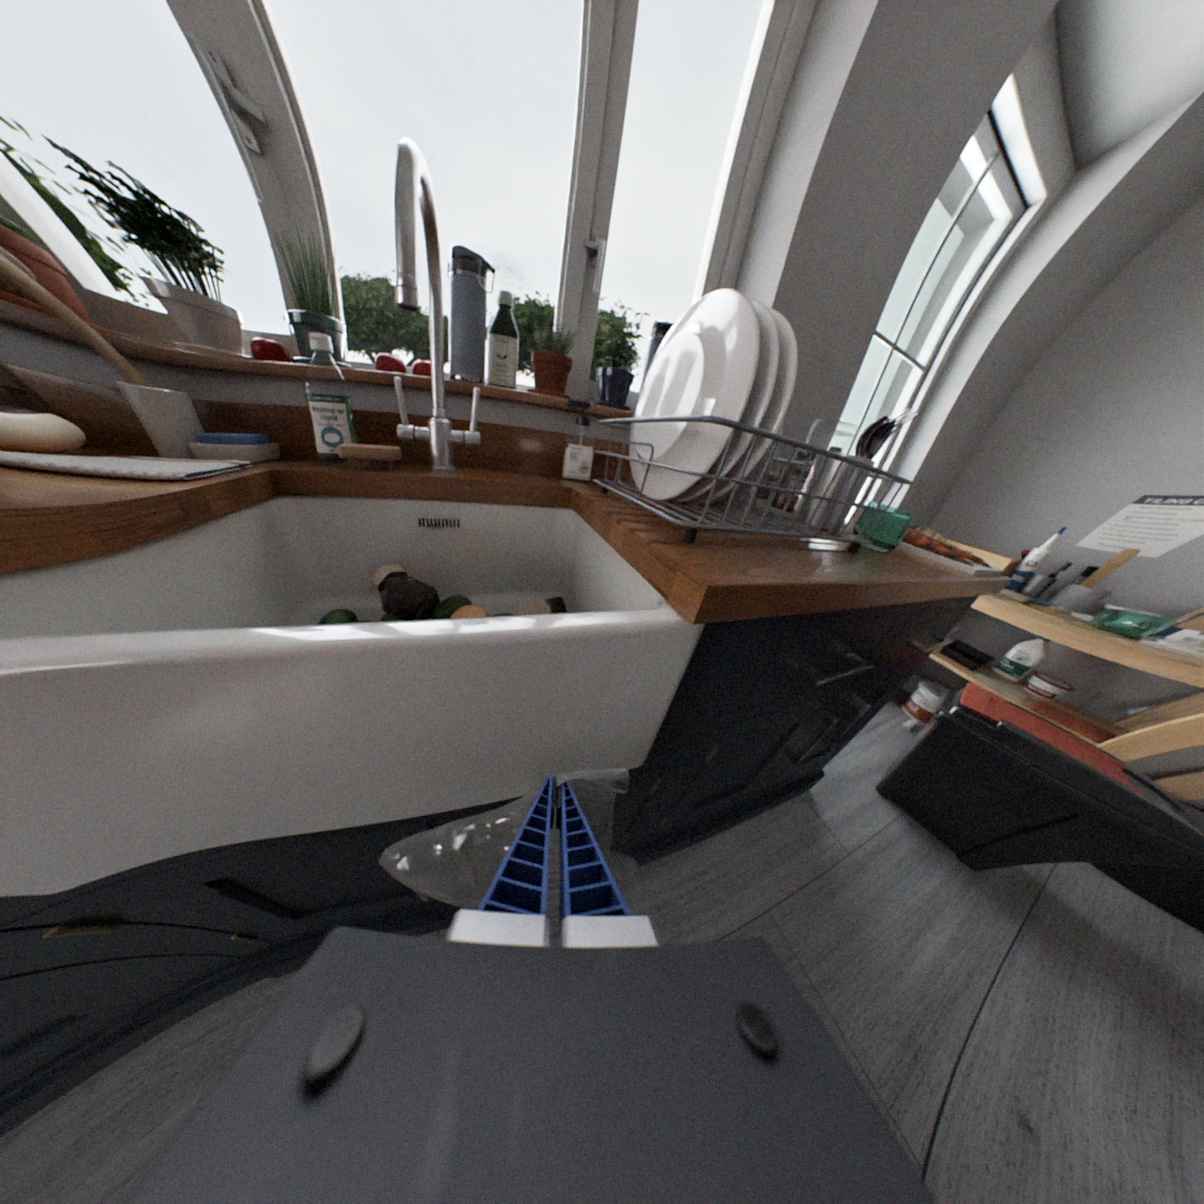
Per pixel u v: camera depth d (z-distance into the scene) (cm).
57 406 37.8
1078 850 60.1
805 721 55.9
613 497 52.0
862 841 81.7
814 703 51.8
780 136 57.8
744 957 5.2
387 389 52.7
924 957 58.3
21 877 16.9
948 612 54.7
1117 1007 58.4
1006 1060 49.5
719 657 32.0
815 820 87.3
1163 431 87.5
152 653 12.7
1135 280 92.1
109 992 31.1
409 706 19.9
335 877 35.1
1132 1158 46.7
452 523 53.0
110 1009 33.4
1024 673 105.4
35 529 16.8
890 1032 49.0
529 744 26.6
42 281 37.7
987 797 72.0
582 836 11.1
